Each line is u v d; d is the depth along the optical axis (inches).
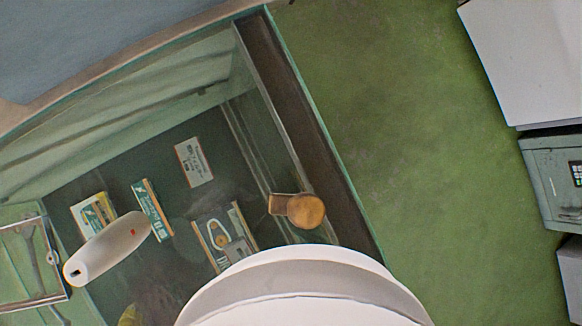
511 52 46.93
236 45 16.69
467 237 54.70
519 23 43.05
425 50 53.53
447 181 53.98
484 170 55.40
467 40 55.16
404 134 52.61
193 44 13.98
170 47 12.95
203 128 31.41
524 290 57.35
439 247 53.67
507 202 56.36
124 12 9.71
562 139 47.36
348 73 51.05
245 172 32.09
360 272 3.70
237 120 32.07
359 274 3.64
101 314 29.27
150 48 12.37
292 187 49.37
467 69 55.02
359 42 51.44
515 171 56.76
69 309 42.98
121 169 29.95
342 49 50.92
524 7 40.91
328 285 3.25
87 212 19.92
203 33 13.29
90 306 29.15
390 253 52.05
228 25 13.77
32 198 26.09
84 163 25.19
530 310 57.77
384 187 51.92
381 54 52.07
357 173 51.15
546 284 58.53
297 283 3.27
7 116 11.20
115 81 13.19
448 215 53.99
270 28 13.55
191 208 31.14
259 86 13.91
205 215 30.24
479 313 55.32
